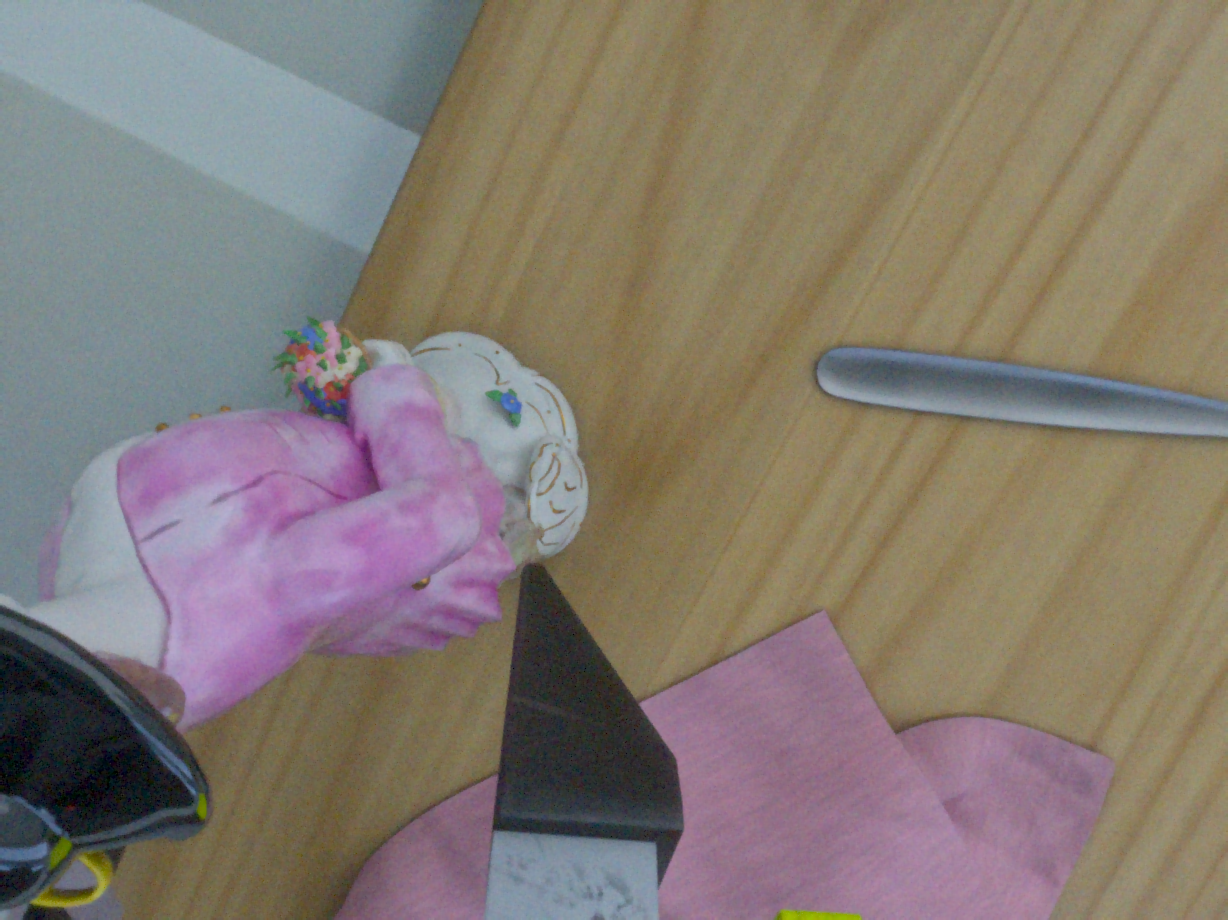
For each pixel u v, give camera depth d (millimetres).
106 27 141
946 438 227
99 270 168
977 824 234
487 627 247
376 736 255
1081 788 231
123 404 196
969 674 233
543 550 221
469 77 230
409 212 236
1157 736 229
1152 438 221
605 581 242
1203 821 230
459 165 233
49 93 137
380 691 253
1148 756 230
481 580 151
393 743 255
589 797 115
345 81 218
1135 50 211
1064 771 231
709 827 234
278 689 257
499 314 237
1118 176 214
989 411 223
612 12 224
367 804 258
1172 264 215
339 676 254
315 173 226
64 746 60
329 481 115
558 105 229
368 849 260
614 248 231
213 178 187
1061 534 226
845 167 222
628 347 234
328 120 220
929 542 230
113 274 172
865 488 231
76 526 93
